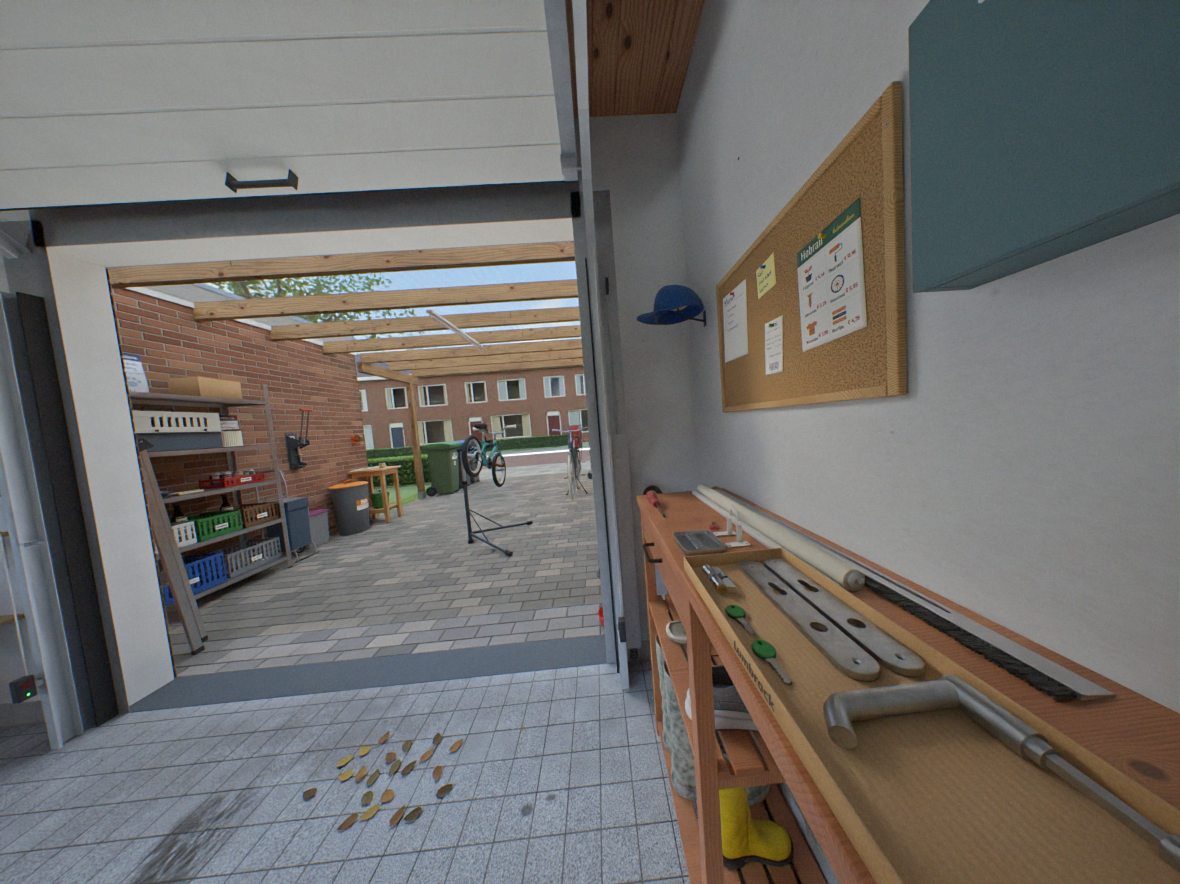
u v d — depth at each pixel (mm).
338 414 4009
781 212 648
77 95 835
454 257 2072
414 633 1746
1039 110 244
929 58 315
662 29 1010
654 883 733
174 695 1426
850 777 209
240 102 877
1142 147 201
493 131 997
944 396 387
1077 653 292
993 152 273
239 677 1509
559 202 1293
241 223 1251
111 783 1057
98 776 1084
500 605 1961
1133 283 247
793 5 588
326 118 928
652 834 820
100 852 872
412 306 2688
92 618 1295
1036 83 245
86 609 1282
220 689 1441
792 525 679
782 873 696
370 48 794
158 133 931
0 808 1006
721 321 992
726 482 1075
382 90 876
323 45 782
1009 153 263
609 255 1313
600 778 961
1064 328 285
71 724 1250
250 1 706
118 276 2001
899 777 207
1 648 1313
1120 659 268
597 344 1191
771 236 697
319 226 1263
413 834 859
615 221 1308
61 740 1208
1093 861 164
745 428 908
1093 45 217
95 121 891
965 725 236
